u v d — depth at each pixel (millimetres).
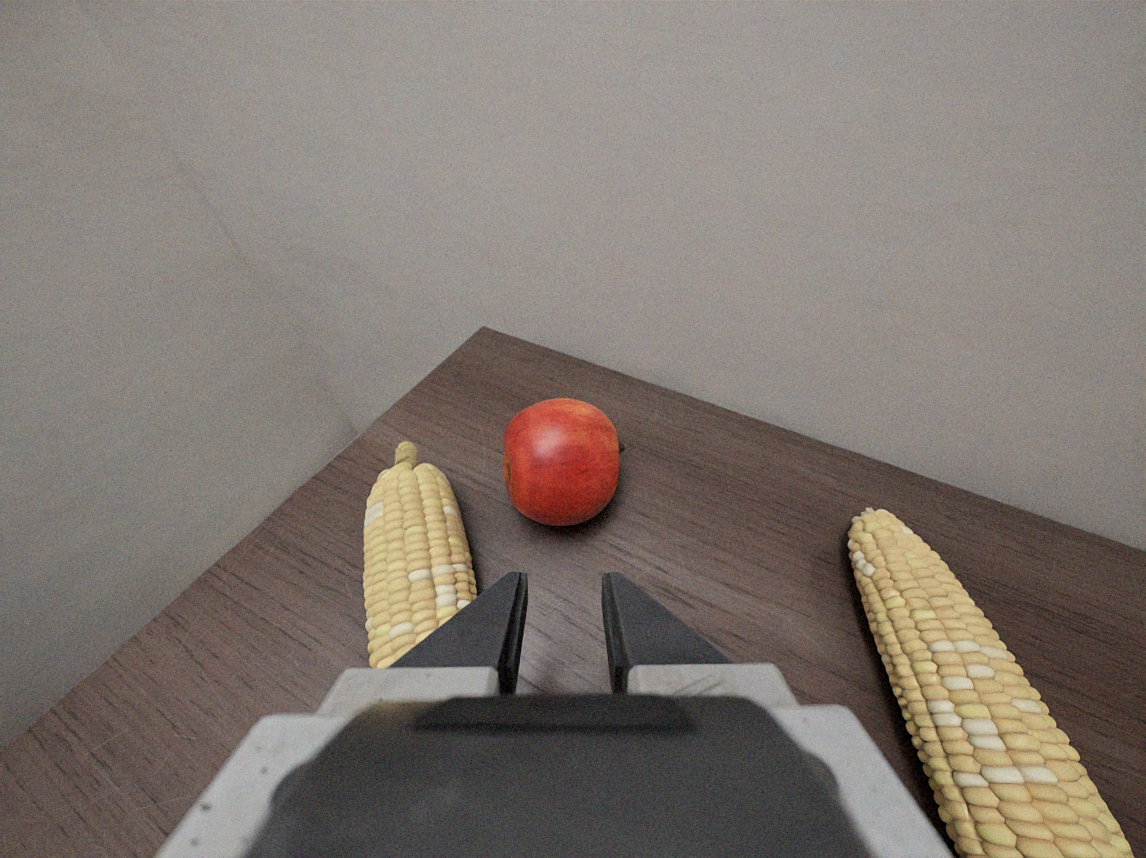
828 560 218
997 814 128
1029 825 122
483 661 79
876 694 178
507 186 264
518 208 271
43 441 395
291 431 630
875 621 182
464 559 181
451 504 198
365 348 509
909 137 166
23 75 315
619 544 221
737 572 213
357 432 751
